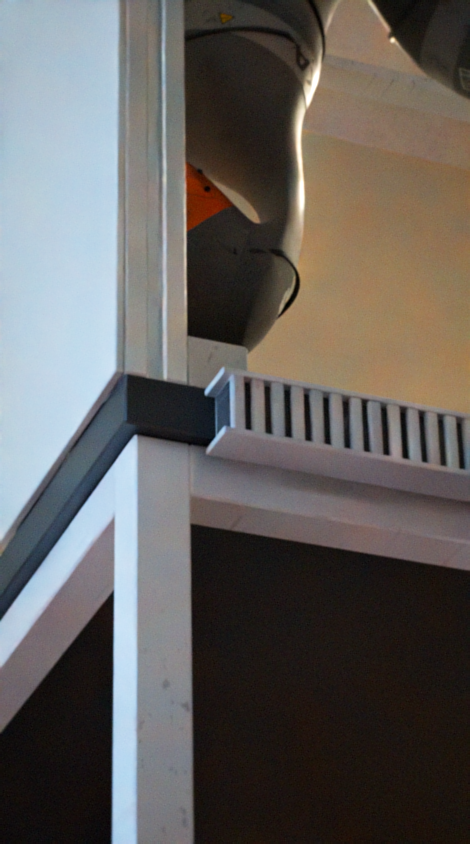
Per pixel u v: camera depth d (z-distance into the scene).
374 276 4.224
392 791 1.868
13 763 1.802
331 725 1.749
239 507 1.374
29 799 1.868
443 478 1.392
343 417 1.381
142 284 1.407
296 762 1.811
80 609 1.488
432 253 4.307
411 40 1.895
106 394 1.393
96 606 1.485
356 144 4.363
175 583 1.326
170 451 1.368
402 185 4.359
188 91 1.807
